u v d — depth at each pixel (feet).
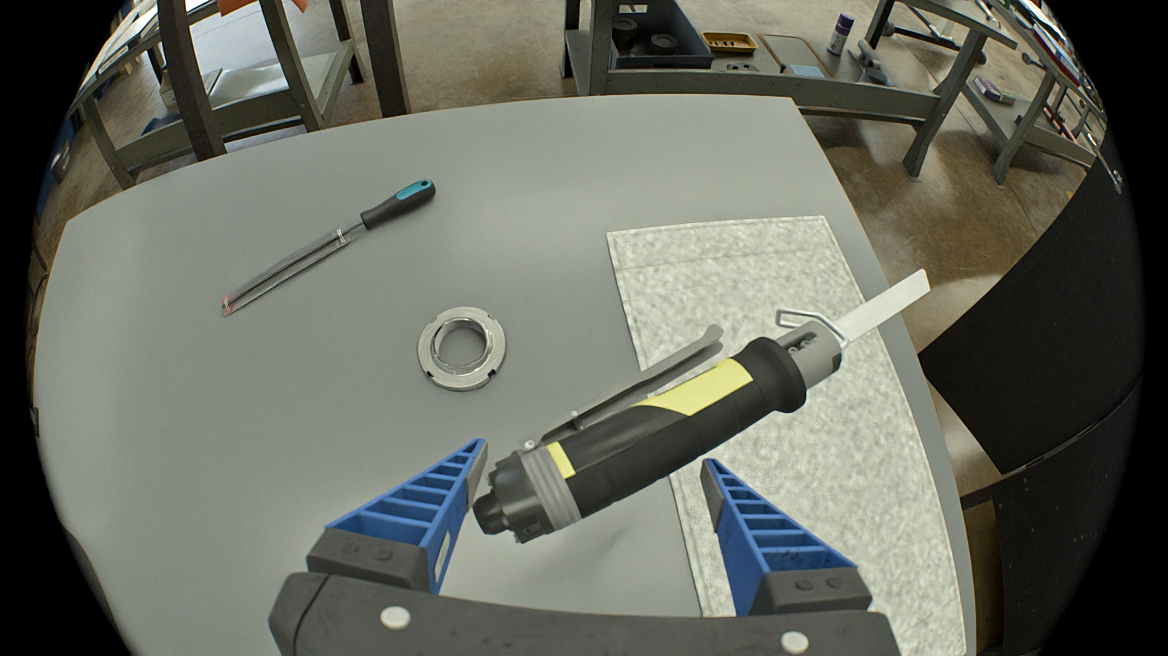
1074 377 2.412
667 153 2.341
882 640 0.274
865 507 1.597
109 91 7.265
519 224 2.107
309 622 0.259
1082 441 2.371
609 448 0.573
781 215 2.202
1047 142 5.520
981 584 3.549
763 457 1.682
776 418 1.749
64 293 1.854
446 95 6.201
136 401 1.635
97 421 1.556
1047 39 3.761
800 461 1.676
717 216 2.176
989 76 8.169
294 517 1.513
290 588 0.290
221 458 1.578
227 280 1.934
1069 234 2.085
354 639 0.253
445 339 1.854
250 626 1.301
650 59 4.676
